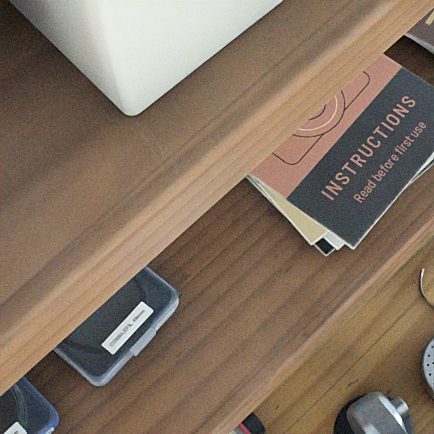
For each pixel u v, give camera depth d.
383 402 0.892
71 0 0.248
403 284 0.992
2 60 0.288
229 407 0.553
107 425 0.552
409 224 0.590
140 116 0.278
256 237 0.592
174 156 0.273
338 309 0.572
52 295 0.259
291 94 0.281
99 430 0.552
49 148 0.276
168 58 0.268
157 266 0.588
